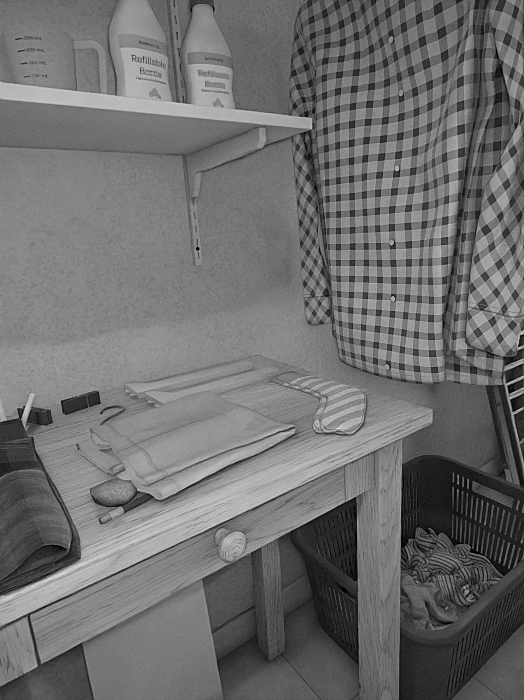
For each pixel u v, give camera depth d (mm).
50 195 732
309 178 898
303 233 942
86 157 753
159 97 671
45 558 377
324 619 1134
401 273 776
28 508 428
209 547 508
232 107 753
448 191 657
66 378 793
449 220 664
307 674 1049
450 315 732
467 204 640
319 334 1128
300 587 1226
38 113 514
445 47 647
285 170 988
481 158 634
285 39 935
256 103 920
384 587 709
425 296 729
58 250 752
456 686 968
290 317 1065
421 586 1208
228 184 914
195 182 832
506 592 923
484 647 1011
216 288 937
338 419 619
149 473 499
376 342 831
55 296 761
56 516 423
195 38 707
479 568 1266
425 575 1246
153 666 908
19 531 396
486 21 579
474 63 602
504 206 598
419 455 1475
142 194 817
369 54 768
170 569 483
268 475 504
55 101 485
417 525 1446
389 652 749
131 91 649
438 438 1525
